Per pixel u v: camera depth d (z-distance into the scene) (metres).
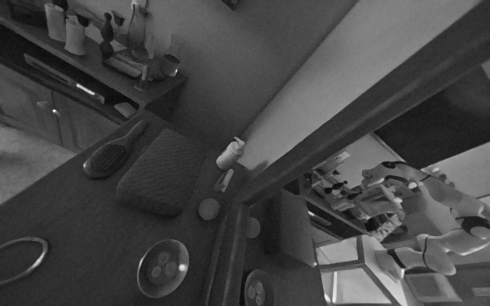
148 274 0.312
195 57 0.962
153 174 0.365
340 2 0.729
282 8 0.768
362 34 0.528
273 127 0.760
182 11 0.826
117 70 0.680
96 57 0.675
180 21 0.855
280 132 0.659
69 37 0.581
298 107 0.643
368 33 0.500
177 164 0.417
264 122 0.931
